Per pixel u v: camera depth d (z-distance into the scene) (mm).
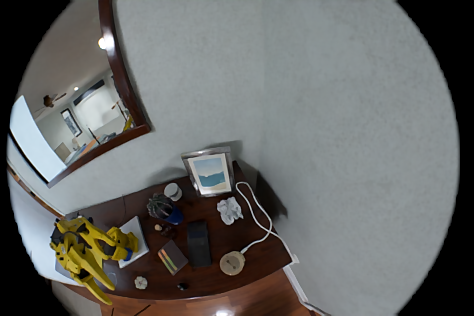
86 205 362
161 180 499
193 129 404
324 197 268
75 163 213
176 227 340
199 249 281
